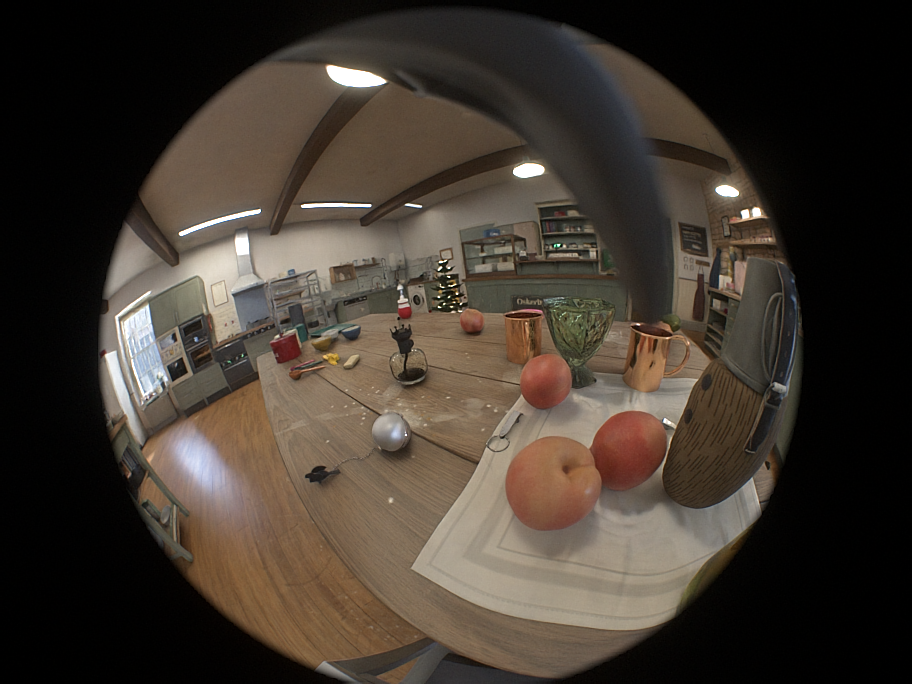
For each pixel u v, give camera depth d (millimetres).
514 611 59
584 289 1642
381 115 1090
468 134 1675
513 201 3425
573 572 77
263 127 519
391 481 200
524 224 3088
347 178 2279
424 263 5405
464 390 366
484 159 2287
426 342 655
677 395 212
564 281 1723
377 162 2070
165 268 986
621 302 1460
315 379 493
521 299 2062
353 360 553
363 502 172
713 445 51
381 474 210
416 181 3008
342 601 317
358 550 118
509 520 142
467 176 2676
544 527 102
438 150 2037
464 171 2557
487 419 285
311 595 294
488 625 51
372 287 5056
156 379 1036
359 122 1107
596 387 300
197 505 408
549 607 54
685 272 1919
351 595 359
